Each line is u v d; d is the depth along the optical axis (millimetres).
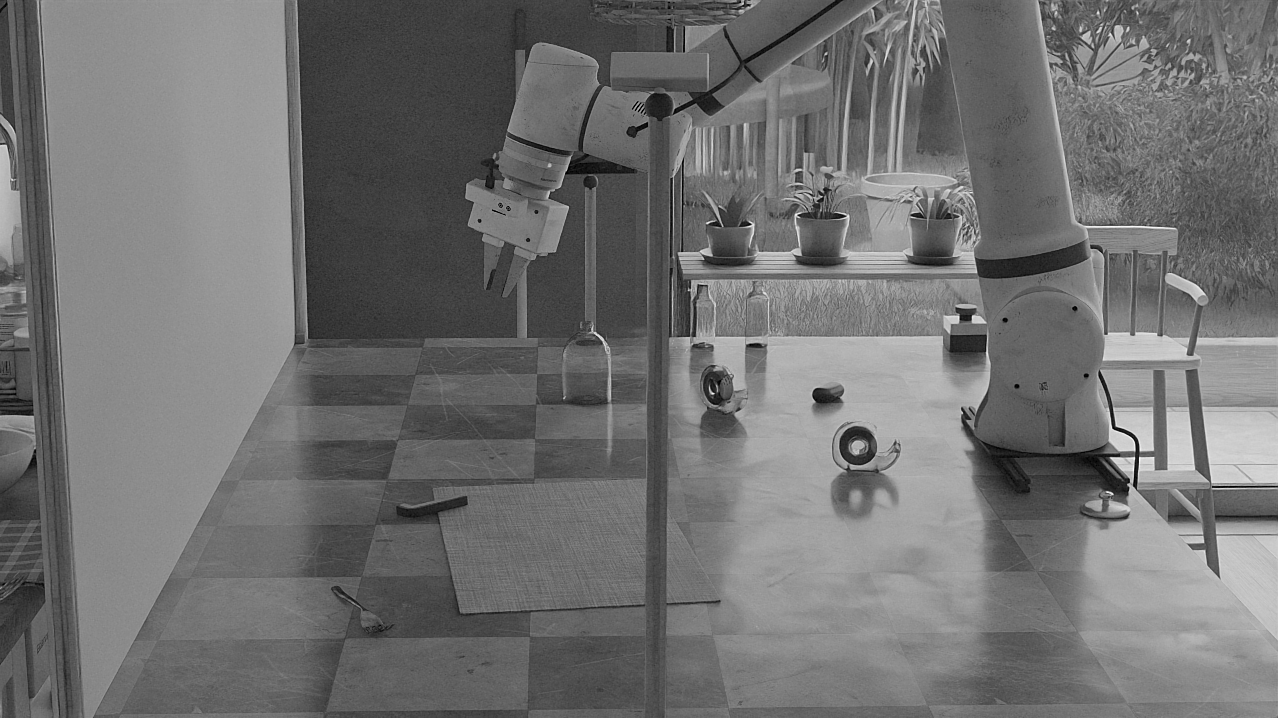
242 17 3182
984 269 2851
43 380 1908
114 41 2249
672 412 3338
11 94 4441
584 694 2196
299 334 3804
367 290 5115
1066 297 2796
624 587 2517
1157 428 5154
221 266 2970
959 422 3285
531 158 2936
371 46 4979
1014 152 2787
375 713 2144
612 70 1893
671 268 4925
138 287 2374
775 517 2799
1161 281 5039
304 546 2670
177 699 2178
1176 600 2487
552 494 2890
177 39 2628
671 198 4885
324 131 5022
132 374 2338
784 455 3096
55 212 1979
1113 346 4936
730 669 2266
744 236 4899
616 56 1898
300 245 3786
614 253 5111
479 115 5024
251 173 3270
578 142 2932
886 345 3816
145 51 2421
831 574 2573
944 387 3507
